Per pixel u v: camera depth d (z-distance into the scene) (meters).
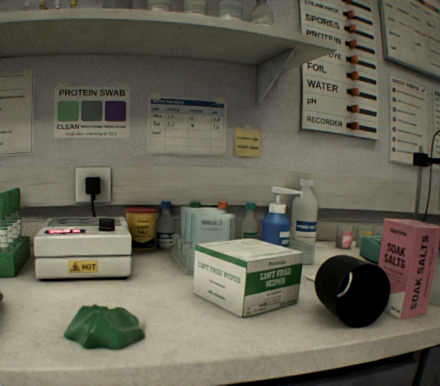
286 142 0.994
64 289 0.609
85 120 0.889
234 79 0.928
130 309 0.535
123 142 0.922
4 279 0.649
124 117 0.904
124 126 0.909
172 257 0.835
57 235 0.628
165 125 0.926
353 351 0.434
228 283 0.527
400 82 1.003
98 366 0.379
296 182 0.980
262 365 0.412
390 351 0.449
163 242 0.905
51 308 0.527
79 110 0.880
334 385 0.450
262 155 0.992
